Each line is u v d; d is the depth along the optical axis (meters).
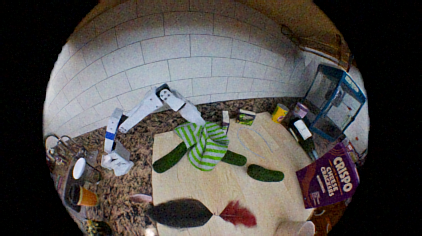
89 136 0.233
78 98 0.125
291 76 0.393
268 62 0.299
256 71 0.324
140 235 0.093
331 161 0.088
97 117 0.220
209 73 0.287
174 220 0.144
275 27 0.173
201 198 0.201
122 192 0.173
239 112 0.380
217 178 0.246
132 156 0.278
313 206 0.087
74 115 0.140
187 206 0.178
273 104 0.525
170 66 0.231
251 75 0.335
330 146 0.269
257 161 0.281
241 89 0.377
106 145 0.145
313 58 0.296
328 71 0.179
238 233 0.122
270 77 0.365
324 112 0.260
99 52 0.097
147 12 0.090
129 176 0.220
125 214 0.125
